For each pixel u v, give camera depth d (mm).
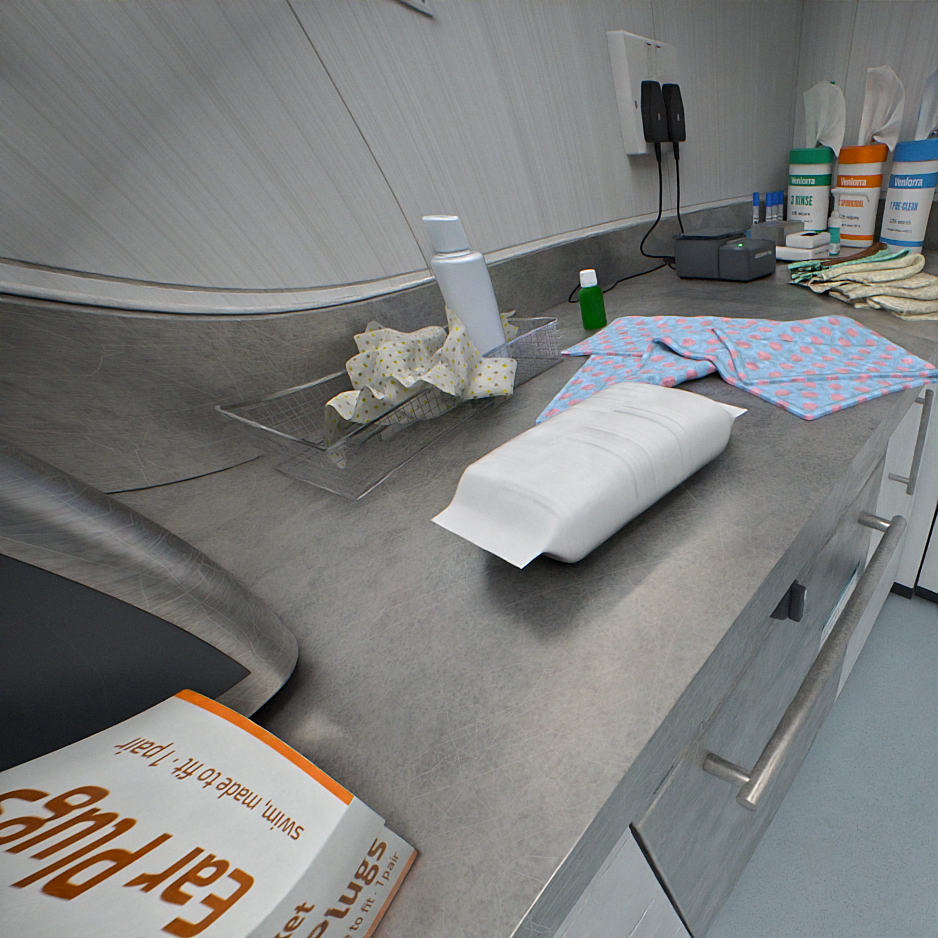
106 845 151
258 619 229
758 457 381
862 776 1201
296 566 339
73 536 175
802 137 1096
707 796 527
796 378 459
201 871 144
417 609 298
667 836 459
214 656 210
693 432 325
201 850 148
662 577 305
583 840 218
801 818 1146
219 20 421
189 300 419
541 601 297
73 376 389
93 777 167
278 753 171
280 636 244
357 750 238
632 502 306
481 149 553
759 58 919
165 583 191
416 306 540
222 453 444
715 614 286
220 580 211
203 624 204
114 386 398
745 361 469
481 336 424
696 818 522
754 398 446
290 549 354
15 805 163
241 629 218
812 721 986
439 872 202
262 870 143
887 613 1498
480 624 288
